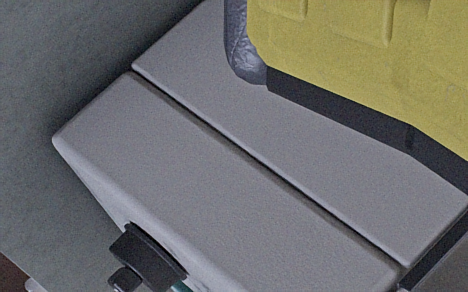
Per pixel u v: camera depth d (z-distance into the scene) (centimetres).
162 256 32.8
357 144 30.5
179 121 32.1
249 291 28.7
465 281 39.0
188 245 29.9
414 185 29.5
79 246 40.2
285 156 30.8
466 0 5.6
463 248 39.7
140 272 32.9
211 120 31.9
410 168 29.8
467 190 6.2
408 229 28.8
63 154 32.8
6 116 31.5
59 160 35.2
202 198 30.5
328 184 30.0
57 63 31.7
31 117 32.4
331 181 30.0
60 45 31.2
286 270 28.8
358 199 29.6
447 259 39.6
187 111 32.4
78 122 32.8
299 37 7.4
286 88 8.0
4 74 30.1
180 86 32.8
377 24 6.4
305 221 29.5
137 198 31.0
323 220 29.4
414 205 29.2
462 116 5.9
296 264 28.9
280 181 30.4
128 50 34.1
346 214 29.4
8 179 33.7
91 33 32.0
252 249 29.4
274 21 7.7
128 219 34.2
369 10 6.5
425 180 29.5
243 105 32.0
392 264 28.4
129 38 33.7
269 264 29.0
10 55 29.8
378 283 28.2
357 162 30.2
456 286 39.0
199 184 30.8
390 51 6.4
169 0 34.0
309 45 7.3
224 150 31.3
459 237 28.4
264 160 30.9
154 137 32.0
